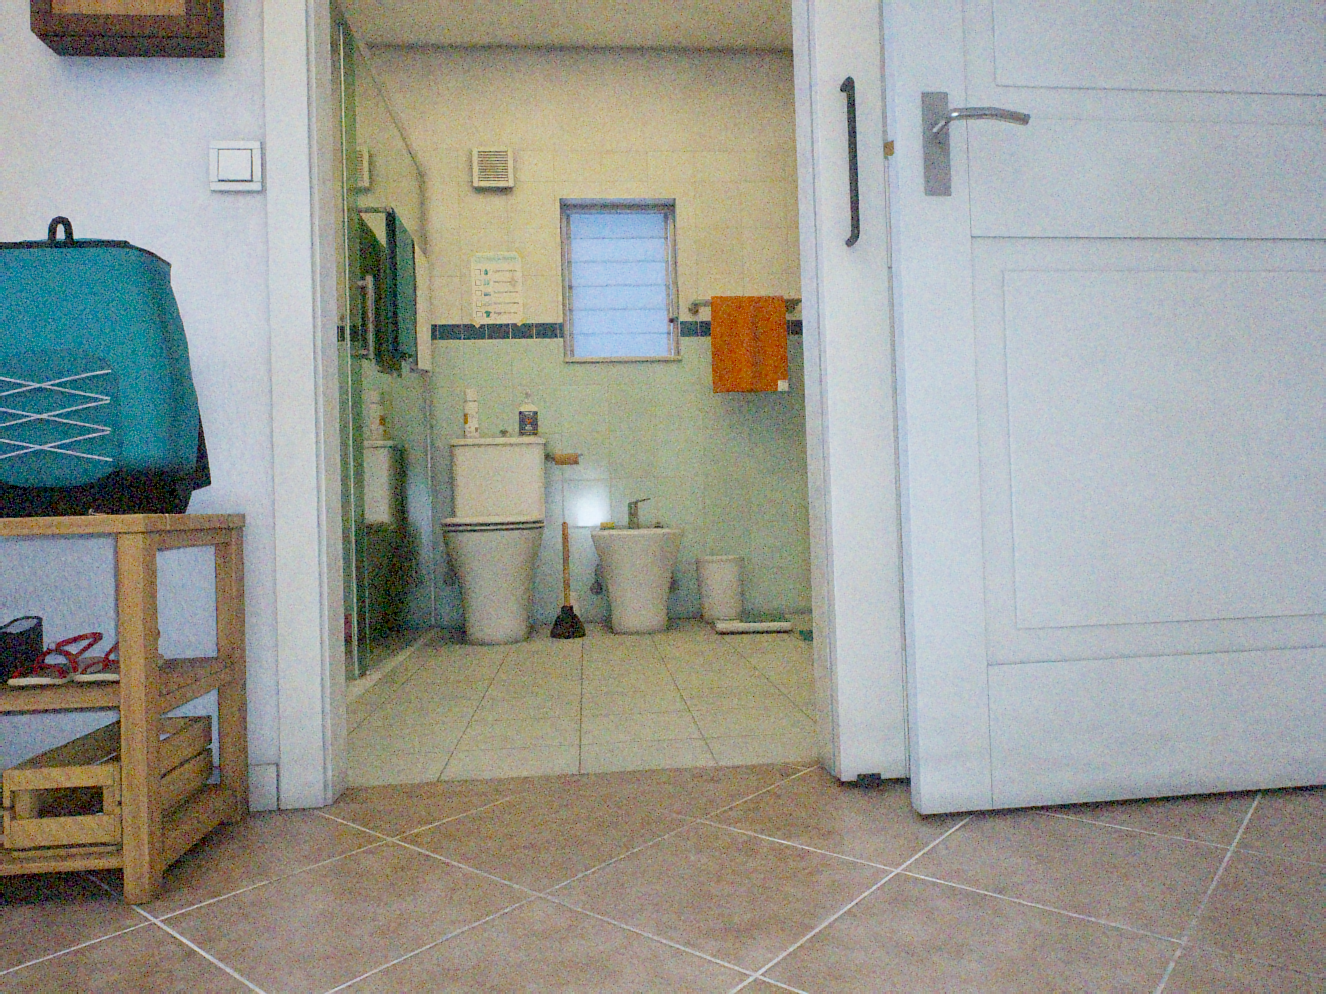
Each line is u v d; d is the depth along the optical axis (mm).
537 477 3605
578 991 875
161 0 1404
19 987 915
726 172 3882
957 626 1327
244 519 1443
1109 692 1354
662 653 2910
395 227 2816
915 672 1322
